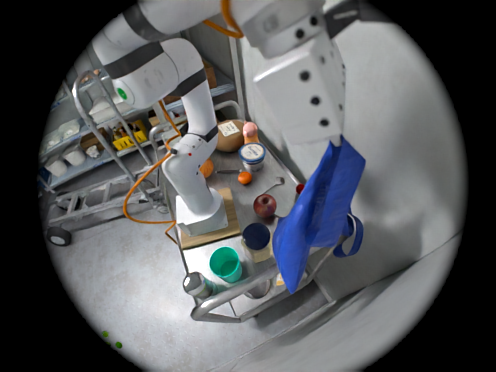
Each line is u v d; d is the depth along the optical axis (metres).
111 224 1.633
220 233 0.586
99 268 1.373
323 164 0.263
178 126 1.456
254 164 0.701
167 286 1.274
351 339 0.241
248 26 0.139
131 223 1.625
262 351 0.710
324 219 0.255
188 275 0.414
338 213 0.258
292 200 0.657
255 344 1.027
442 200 0.317
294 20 0.125
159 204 1.565
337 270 0.868
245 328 1.087
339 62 0.191
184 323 1.121
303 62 0.121
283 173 0.738
